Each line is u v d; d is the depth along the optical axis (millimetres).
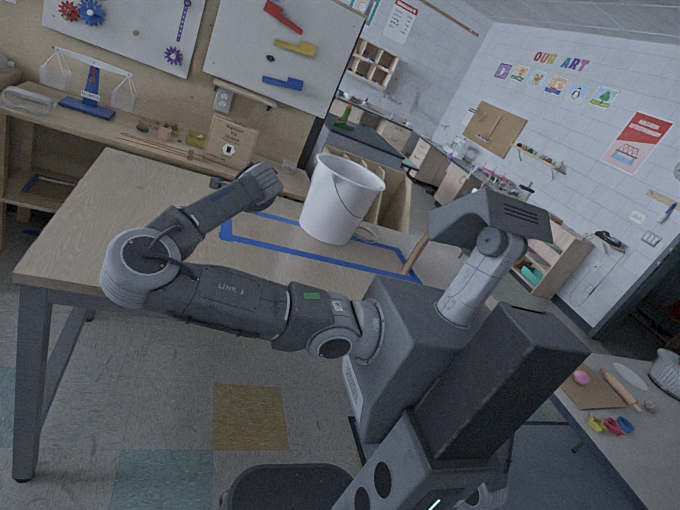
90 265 838
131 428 1346
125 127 1718
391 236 1776
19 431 974
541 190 4972
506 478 872
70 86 1762
